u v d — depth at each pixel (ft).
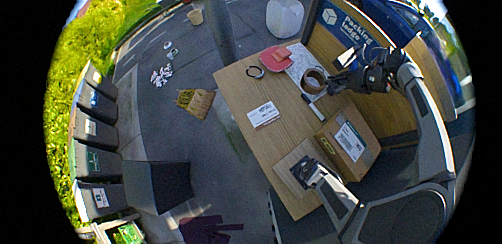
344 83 0.996
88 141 2.149
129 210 3.299
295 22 4.818
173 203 2.589
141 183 2.028
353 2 5.686
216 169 4.150
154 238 3.017
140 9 8.326
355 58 0.838
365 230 0.183
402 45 4.146
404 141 0.860
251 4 6.819
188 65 5.345
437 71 0.506
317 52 1.811
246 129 1.535
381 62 0.671
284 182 1.313
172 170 3.022
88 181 1.614
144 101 4.895
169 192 2.596
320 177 0.780
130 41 6.688
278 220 1.572
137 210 3.386
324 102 1.625
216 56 5.431
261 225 3.583
